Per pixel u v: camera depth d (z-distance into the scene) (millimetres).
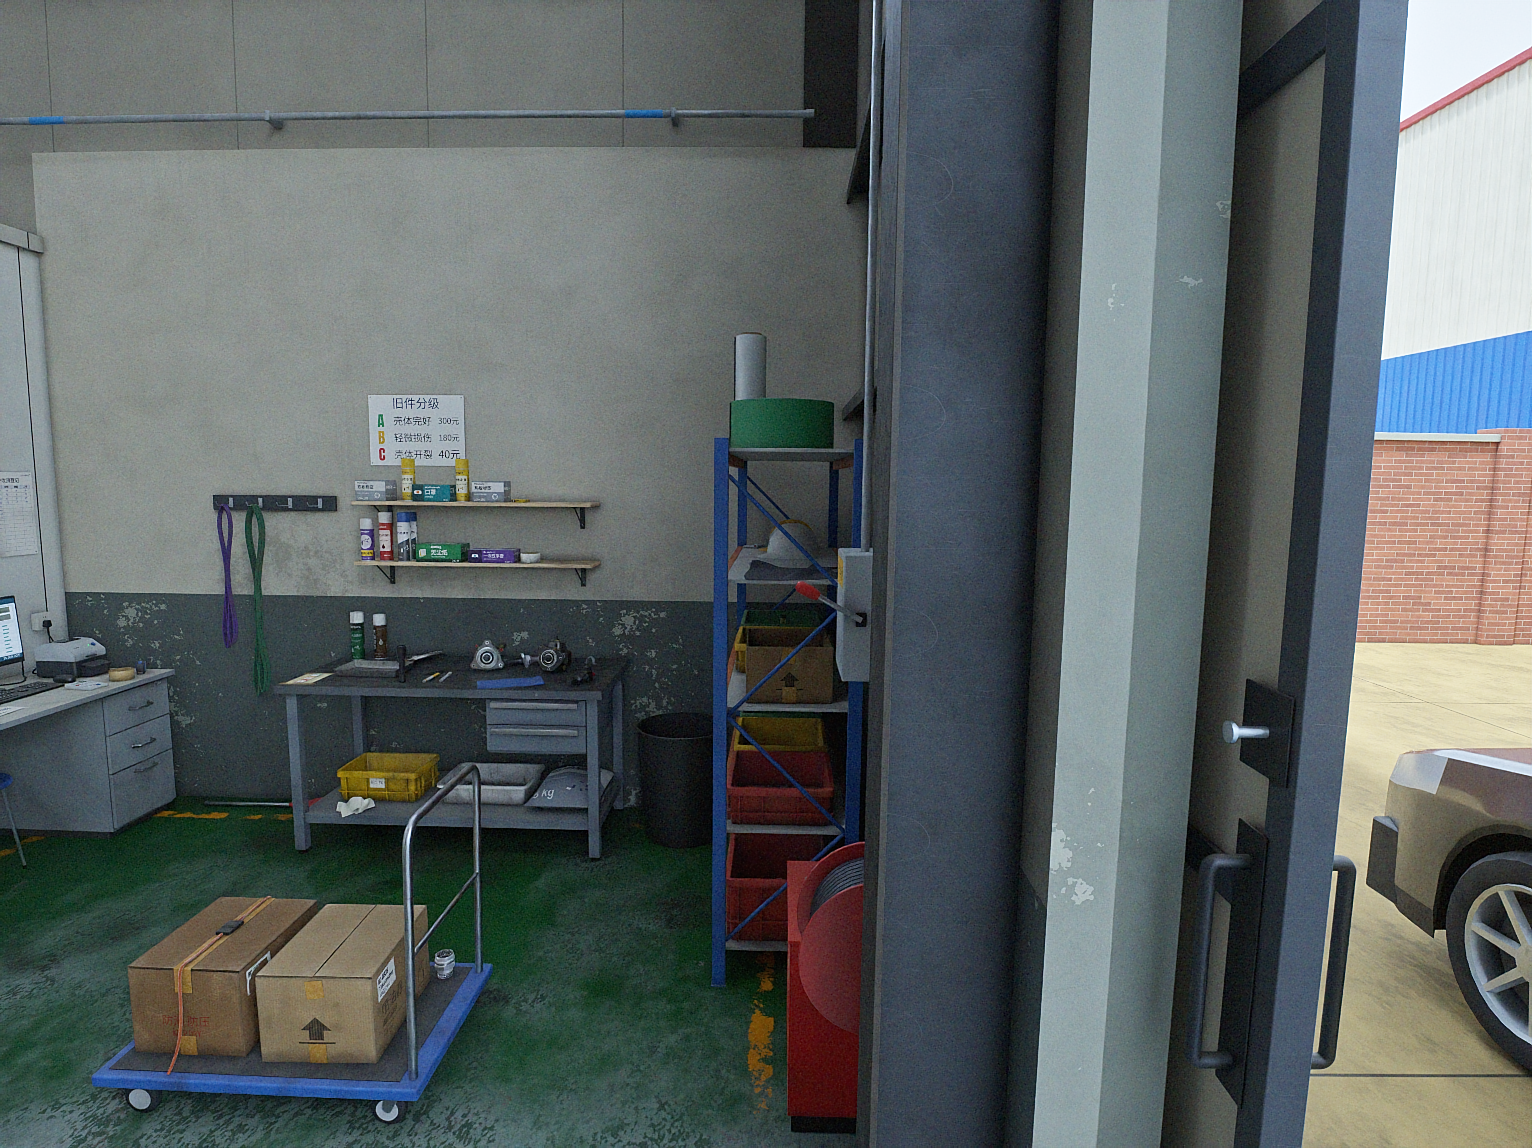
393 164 4179
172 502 4404
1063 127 1228
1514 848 2848
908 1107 1458
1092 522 1188
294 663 4491
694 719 4370
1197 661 1208
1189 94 1118
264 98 4155
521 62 4109
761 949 2969
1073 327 1179
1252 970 1136
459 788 4027
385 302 4259
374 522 4392
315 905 2660
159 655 4503
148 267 4264
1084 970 1266
